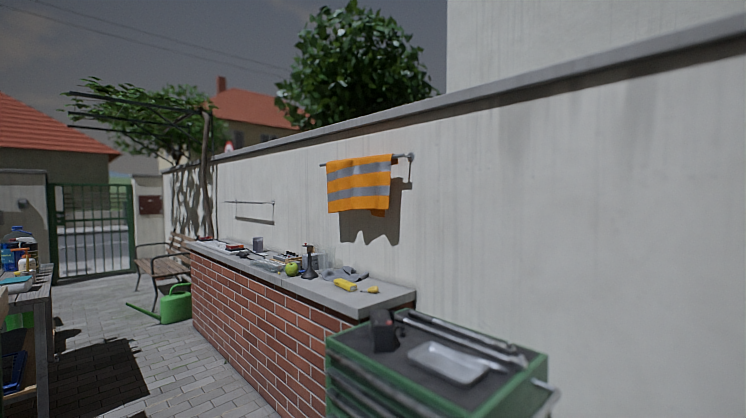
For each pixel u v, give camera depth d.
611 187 1.015
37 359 1.772
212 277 2.789
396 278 1.697
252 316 2.201
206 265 2.898
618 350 1.020
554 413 1.163
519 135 1.211
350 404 1.095
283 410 1.919
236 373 2.422
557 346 1.146
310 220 2.280
